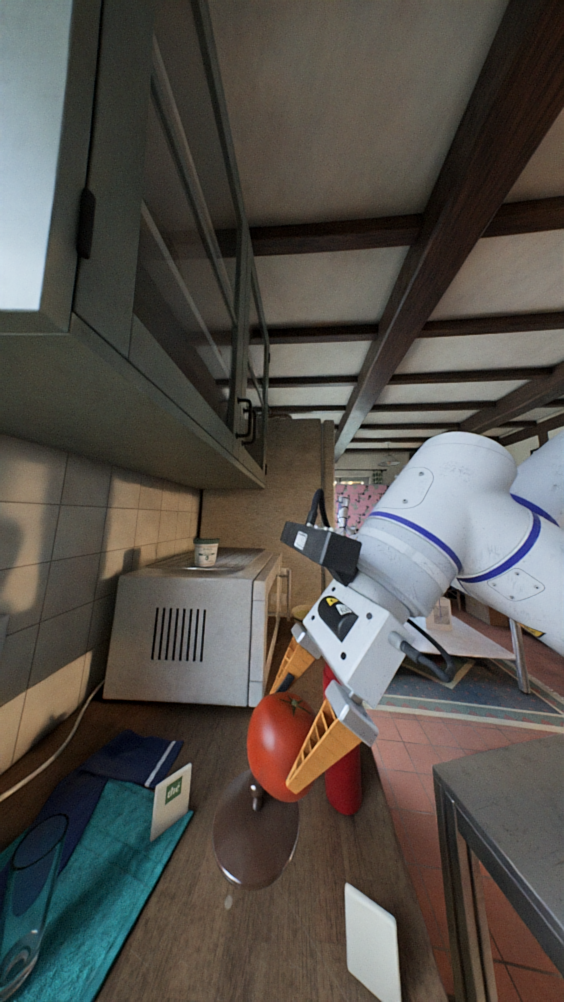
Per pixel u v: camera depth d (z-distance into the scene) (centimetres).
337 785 34.6
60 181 16.5
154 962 23.7
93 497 53.6
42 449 43.5
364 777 38.6
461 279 132.4
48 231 15.8
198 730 46.0
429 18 68.2
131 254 22.8
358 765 35.4
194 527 103.1
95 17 19.9
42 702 44.5
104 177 20.0
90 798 35.2
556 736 52.1
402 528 22.1
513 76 64.8
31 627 42.3
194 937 24.8
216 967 23.4
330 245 110.4
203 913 26.1
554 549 20.5
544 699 182.0
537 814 38.6
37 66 17.7
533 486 34.4
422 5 66.8
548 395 213.1
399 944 24.8
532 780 43.3
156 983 22.8
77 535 50.0
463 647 205.4
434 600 21.0
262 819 23.1
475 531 21.8
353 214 105.4
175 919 25.8
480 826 36.8
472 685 192.5
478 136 74.0
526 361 198.3
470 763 45.4
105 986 22.8
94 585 54.2
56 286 16.0
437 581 20.6
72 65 17.8
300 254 120.4
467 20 68.6
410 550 21.0
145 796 35.5
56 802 34.8
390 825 33.1
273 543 102.7
